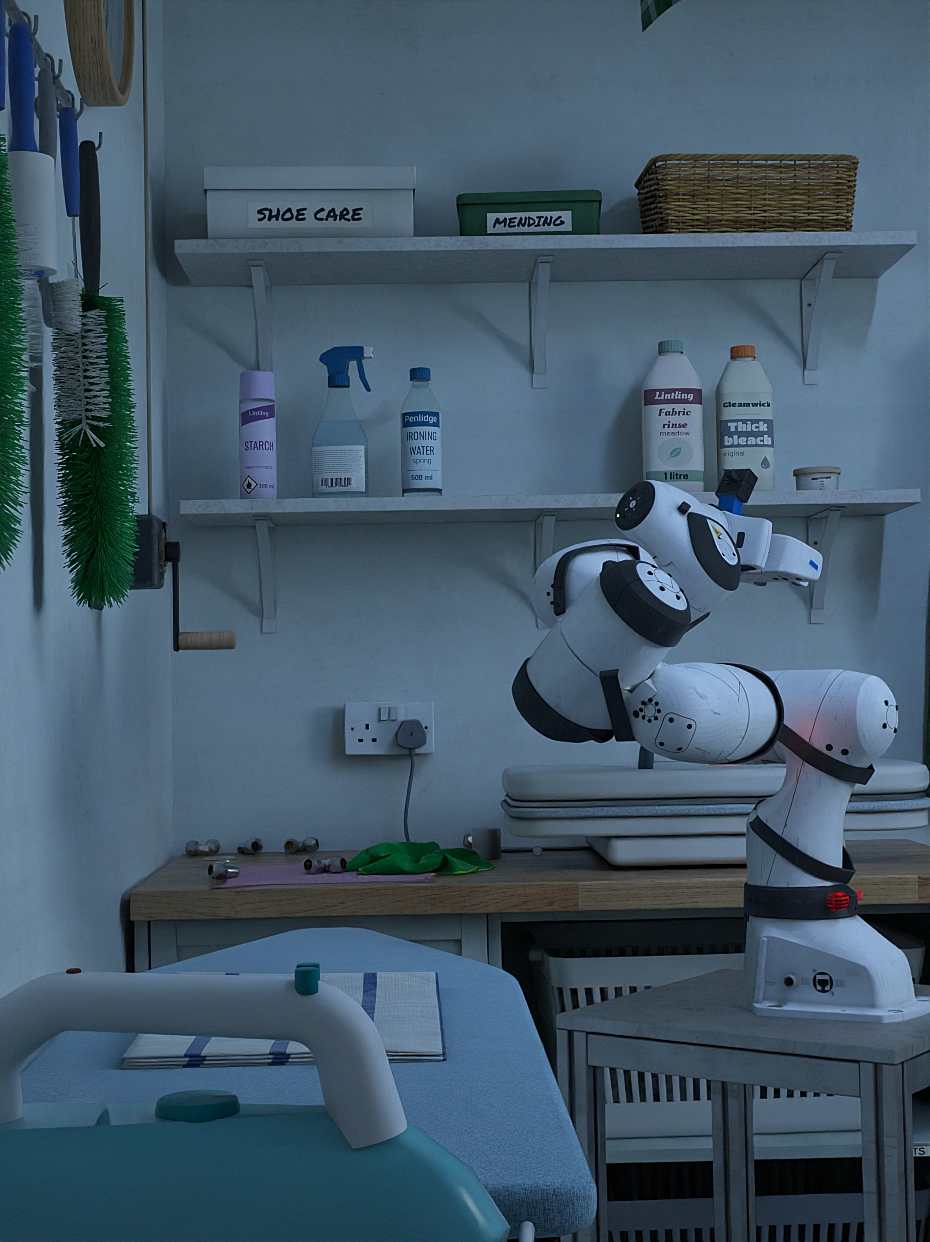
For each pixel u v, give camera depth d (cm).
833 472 301.9
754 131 318.0
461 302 315.6
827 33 319.0
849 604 315.2
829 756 213.2
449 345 315.2
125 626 262.4
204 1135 90.4
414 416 300.2
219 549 312.8
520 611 313.7
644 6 194.6
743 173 295.7
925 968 289.6
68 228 222.9
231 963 183.8
